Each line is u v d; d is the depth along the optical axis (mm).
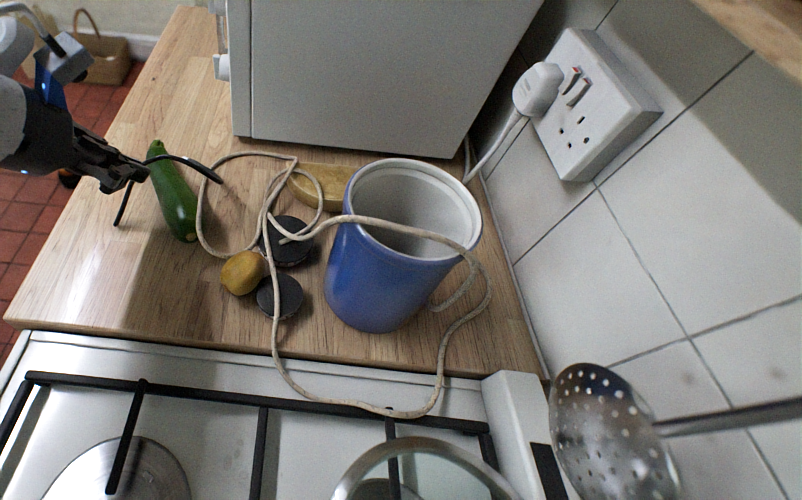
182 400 404
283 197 553
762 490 242
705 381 275
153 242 495
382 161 374
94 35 2224
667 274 305
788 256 240
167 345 434
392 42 463
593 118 358
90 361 423
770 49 185
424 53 470
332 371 426
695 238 289
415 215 420
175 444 380
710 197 283
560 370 401
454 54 468
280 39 474
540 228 452
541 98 410
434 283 348
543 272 440
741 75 275
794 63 176
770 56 184
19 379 409
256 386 417
